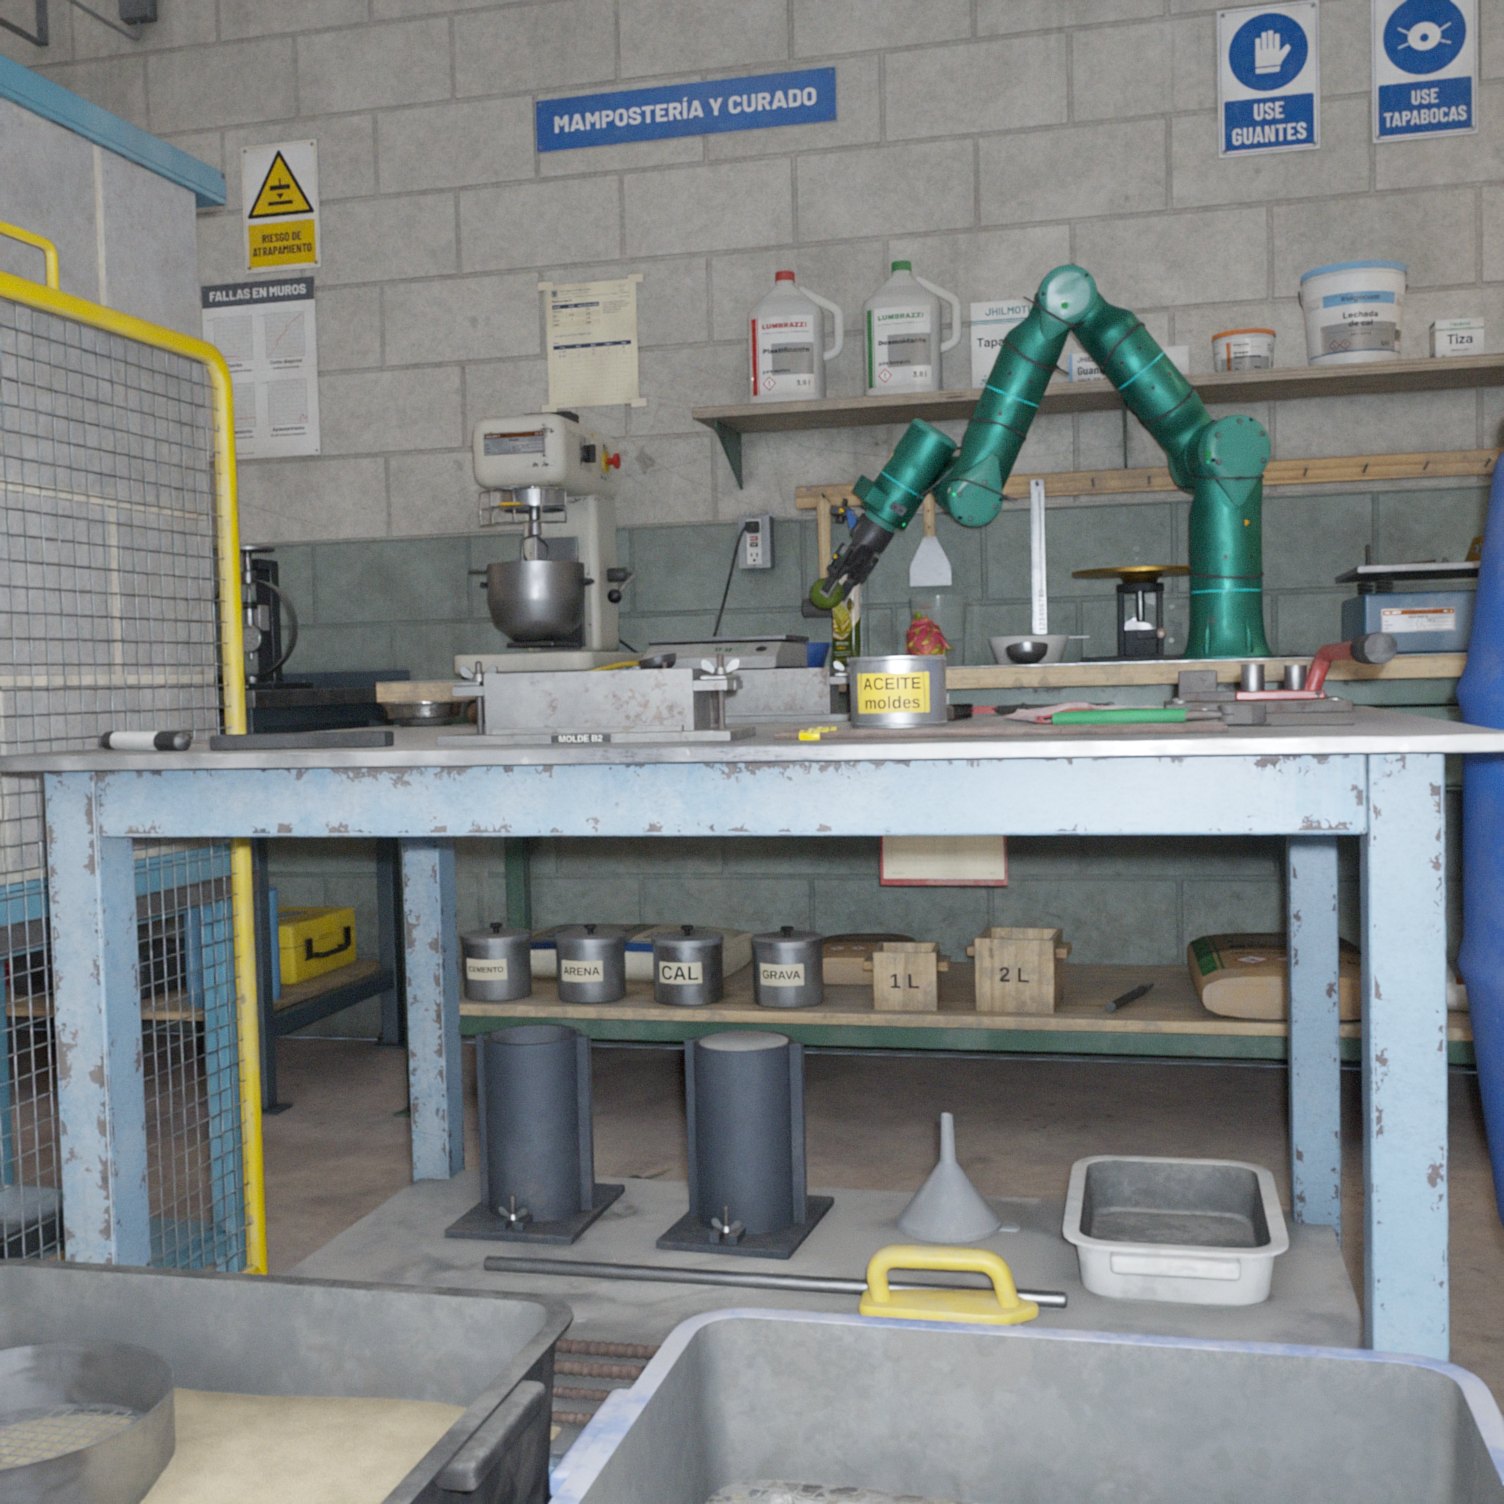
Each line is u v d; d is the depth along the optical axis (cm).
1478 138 328.7
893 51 355.7
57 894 138.2
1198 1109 314.8
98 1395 119.7
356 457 390.4
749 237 364.9
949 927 361.8
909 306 337.8
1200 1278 154.0
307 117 389.1
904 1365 113.0
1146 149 343.9
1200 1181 182.8
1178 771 115.9
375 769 130.7
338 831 131.7
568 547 349.9
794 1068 180.5
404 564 388.4
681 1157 292.0
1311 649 341.0
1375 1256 114.4
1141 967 343.8
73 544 177.0
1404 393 334.4
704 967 315.2
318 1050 386.1
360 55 384.8
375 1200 272.0
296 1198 274.2
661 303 370.4
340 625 393.5
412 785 130.0
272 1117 326.6
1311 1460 106.5
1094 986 324.6
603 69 371.0
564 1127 185.1
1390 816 112.7
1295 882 178.5
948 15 352.3
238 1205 209.6
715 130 365.2
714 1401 114.7
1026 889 357.4
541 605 329.2
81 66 402.4
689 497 371.1
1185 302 343.6
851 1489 113.2
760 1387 115.4
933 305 338.5
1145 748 112.5
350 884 395.8
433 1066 203.9
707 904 374.7
